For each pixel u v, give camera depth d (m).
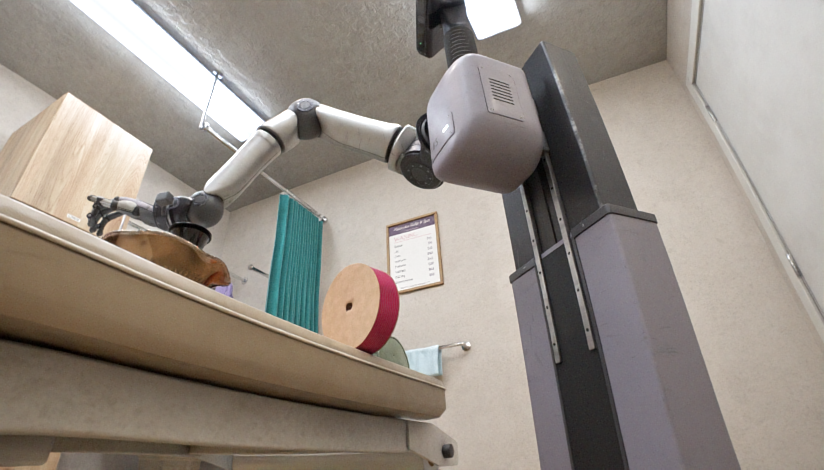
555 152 0.721
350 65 2.272
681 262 1.802
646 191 2.023
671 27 2.052
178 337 0.322
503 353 1.978
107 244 0.291
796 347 1.464
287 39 2.099
